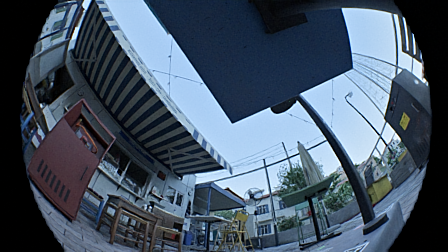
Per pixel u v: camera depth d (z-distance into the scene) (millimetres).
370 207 137
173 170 4092
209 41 380
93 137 709
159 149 3386
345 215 1500
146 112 2534
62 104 1179
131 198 2328
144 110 2502
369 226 68
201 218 1967
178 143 3081
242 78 460
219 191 4773
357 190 215
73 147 358
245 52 401
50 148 181
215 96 507
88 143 605
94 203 1322
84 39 1254
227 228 2661
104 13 917
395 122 427
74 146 368
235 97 508
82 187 326
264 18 289
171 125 2706
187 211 3721
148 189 2895
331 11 248
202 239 3723
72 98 1504
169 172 4029
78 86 1704
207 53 406
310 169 2318
